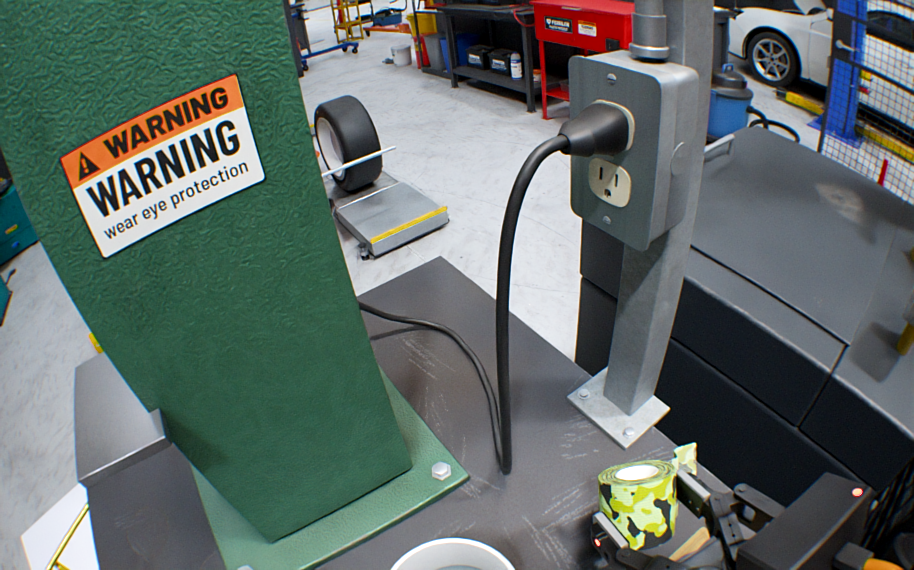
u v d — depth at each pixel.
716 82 2.665
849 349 0.433
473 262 2.192
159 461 0.475
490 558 0.290
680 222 0.337
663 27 0.243
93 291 0.203
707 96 0.286
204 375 0.268
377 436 0.389
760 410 0.533
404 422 0.494
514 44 4.202
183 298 0.240
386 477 0.425
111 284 0.209
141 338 0.232
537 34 3.082
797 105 3.669
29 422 1.580
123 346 0.227
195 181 0.216
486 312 0.630
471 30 4.616
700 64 0.265
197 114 0.201
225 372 0.277
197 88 0.194
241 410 0.297
